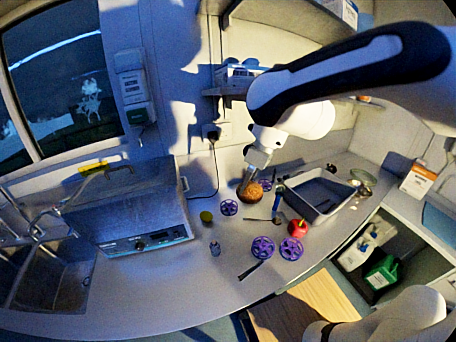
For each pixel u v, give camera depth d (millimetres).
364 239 893
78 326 207
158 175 416
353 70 76
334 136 1025
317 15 297
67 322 203
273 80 159
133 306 311
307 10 283
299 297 375
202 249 510
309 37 496
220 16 380
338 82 92
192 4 333
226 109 605
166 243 490
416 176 524
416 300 76
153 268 436
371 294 668
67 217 287
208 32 414
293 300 370
